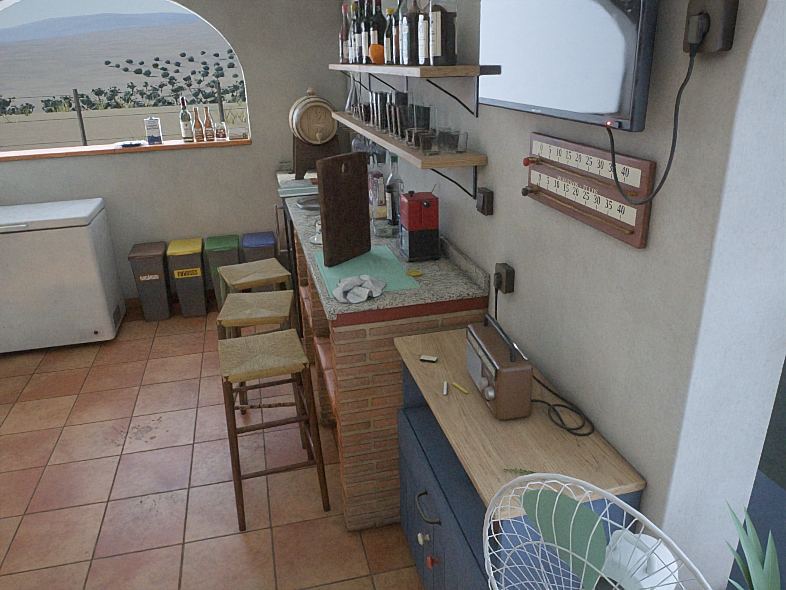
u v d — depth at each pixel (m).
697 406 1.126
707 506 1.240
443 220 2.424
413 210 2.245
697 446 1.166
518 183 1.707
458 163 1.887
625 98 1.039
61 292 3.623
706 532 1.270
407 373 1.968
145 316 4.129
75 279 3.616
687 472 1.186
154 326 4.077
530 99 1.383
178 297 4.137
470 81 1.968
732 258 1.020
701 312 1.049
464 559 1.437
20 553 2.189
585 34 1.133
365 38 2.723
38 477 2.601
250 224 4.390
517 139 1.680
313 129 3.798
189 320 4.155
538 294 1.666
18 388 3.333
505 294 1.893
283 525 2.305
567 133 1.415
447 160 1.874
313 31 4.024
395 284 2.098
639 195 1.146
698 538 1.271
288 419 2.199
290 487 2.509
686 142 1.032
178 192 4.188
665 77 1.063
